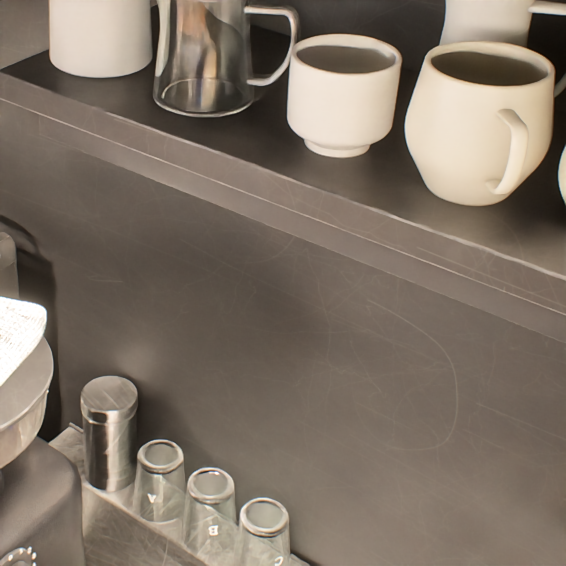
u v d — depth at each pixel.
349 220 0.693
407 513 1.078
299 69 0.708
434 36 0.846
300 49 0.736
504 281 0.640
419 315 0.967
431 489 1.044
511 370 0.929
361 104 0.701
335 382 1.066
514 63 0.688
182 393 1.225
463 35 0.730
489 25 0.719
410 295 0.964
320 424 1.104
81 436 1.368
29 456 1.081
